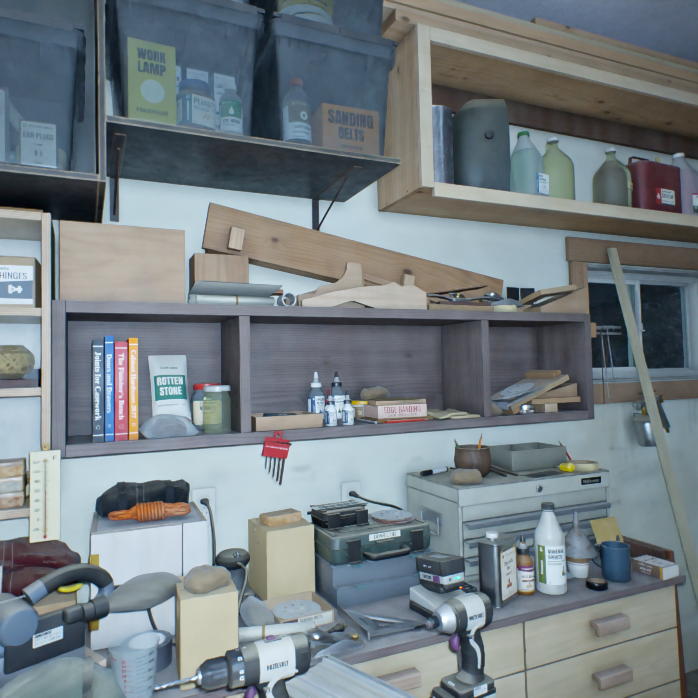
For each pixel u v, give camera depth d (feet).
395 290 5.930
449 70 6.817
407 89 6.159
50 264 4.623
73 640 3.909
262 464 6.073
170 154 5.059
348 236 6.619
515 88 7.297
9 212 4.524
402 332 6.821
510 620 4.944
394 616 4.998
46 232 4.622
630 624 5.637
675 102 7.623
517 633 5.086
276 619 4.787
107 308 4.775
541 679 5.166
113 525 4.794
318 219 6.460
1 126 4.151
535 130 7.846
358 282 5.874
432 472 6.504
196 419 5.492
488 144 6.368
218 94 5.285
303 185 5.974
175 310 4.996
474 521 5.820
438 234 7.122
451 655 4.803
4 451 5.118
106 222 5.573
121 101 5.688
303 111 5.148
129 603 4.020
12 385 4.527
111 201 5.586
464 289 6.312
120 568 4.603
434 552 5.346
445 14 6.163
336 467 6.412
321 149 5.095
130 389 4.888
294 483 6.205
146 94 4.584
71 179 4.289
